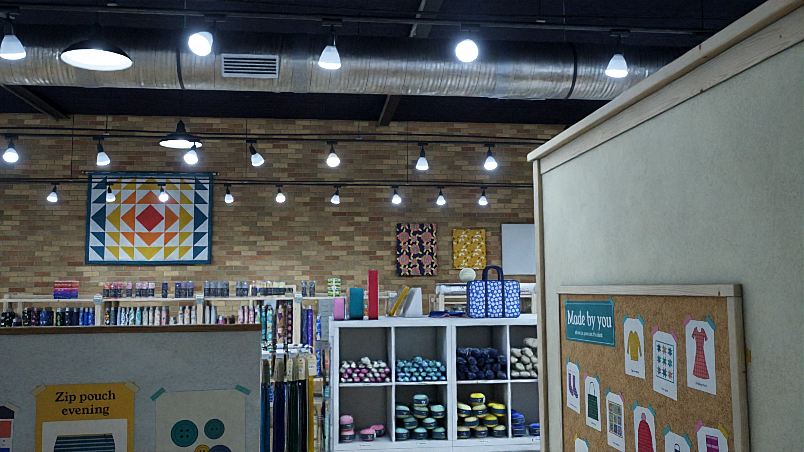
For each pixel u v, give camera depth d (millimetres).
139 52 4950
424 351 4752
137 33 4995
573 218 2733
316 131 9882
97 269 9364
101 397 2257
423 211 9953
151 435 2265
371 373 4353
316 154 9851
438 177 10025
